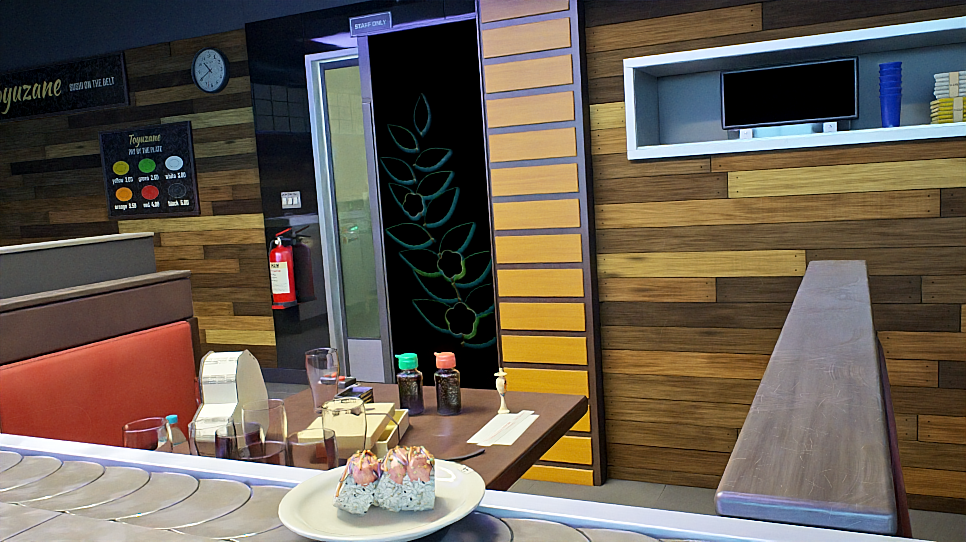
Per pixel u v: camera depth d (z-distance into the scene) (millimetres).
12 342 2048
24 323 2078
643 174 3180
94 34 5791
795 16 2875
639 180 3184
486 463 1597
